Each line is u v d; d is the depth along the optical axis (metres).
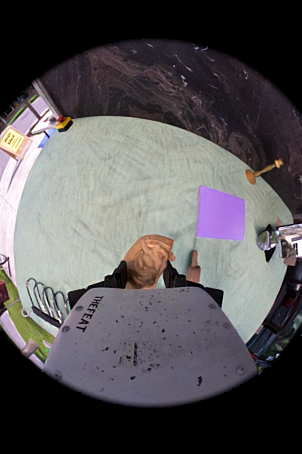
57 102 0.174
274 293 0.360
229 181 0.356
